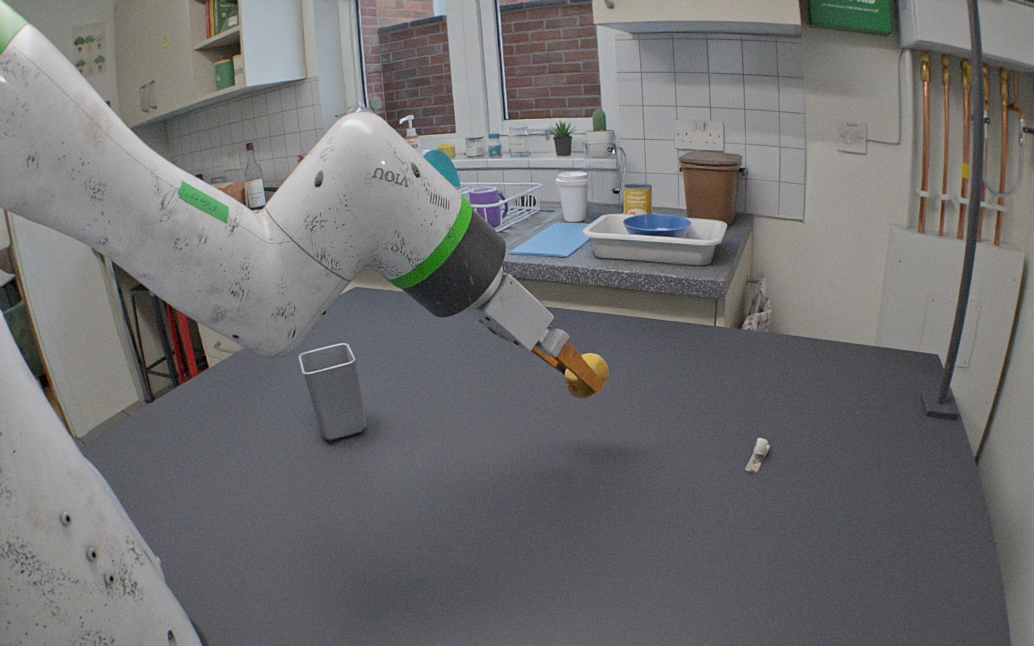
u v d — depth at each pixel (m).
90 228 0.327
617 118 1.804
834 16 1.163
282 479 0.720
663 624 0.477
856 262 1.485
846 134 1.351
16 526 0.153
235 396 0.941
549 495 0.670
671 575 0.533
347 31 2.117
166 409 0.906
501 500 0.668
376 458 0.760
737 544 0.558
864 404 0.765
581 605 0.511
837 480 0.623
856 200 1.421
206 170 2.612
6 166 0.248
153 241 0.362
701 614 0.480
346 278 0.489
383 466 0.743
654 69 1.544
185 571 0.550
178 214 0.372
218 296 0.415
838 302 1.554
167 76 2.061
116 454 0.770
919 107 1.224
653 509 0.629
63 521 0.176
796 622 0.447
